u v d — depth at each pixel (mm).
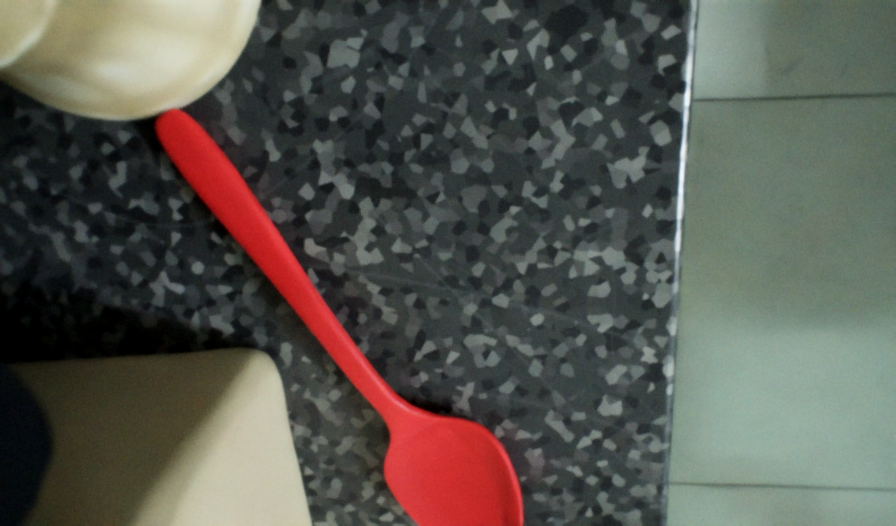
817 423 1191
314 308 206
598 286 207
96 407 201
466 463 226
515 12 184
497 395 222
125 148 204
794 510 1252
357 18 187
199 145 196
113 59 172
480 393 223
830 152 1040
